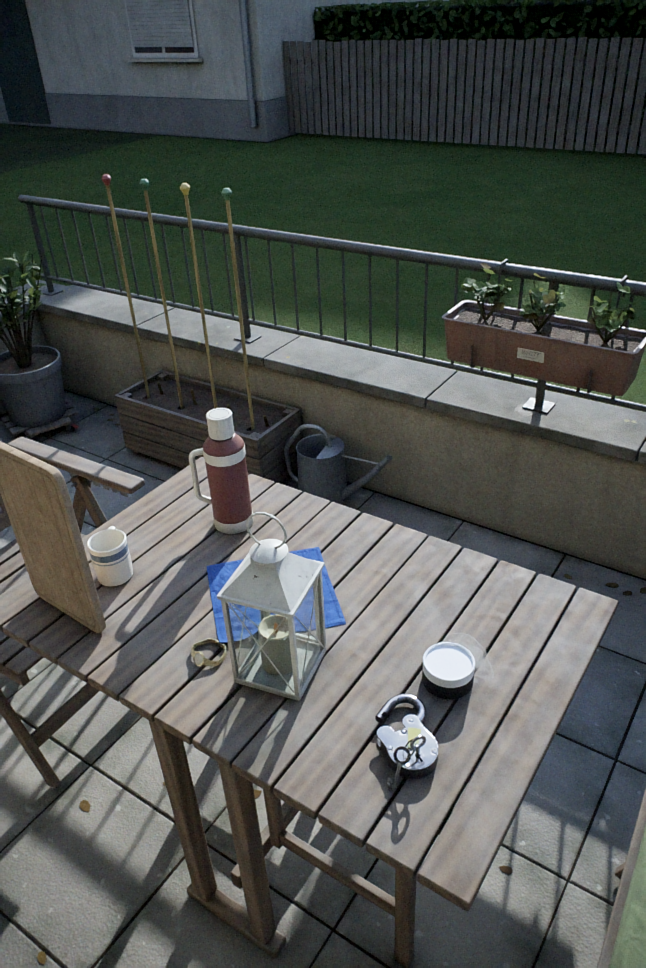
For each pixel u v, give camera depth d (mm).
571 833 1843
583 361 2231
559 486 2604
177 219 3134
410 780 1175
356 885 1559
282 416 3118
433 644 1413
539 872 1767
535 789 1947
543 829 1855
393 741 1208
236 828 1409
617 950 1190
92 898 1766
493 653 1387
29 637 1479
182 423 3127
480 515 2864
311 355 3073
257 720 1285
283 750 1232
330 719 1280
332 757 1217
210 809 1943
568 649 1387
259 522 1760
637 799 1910
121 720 2195
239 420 3111
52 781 1987
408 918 1490
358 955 1635
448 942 1648
